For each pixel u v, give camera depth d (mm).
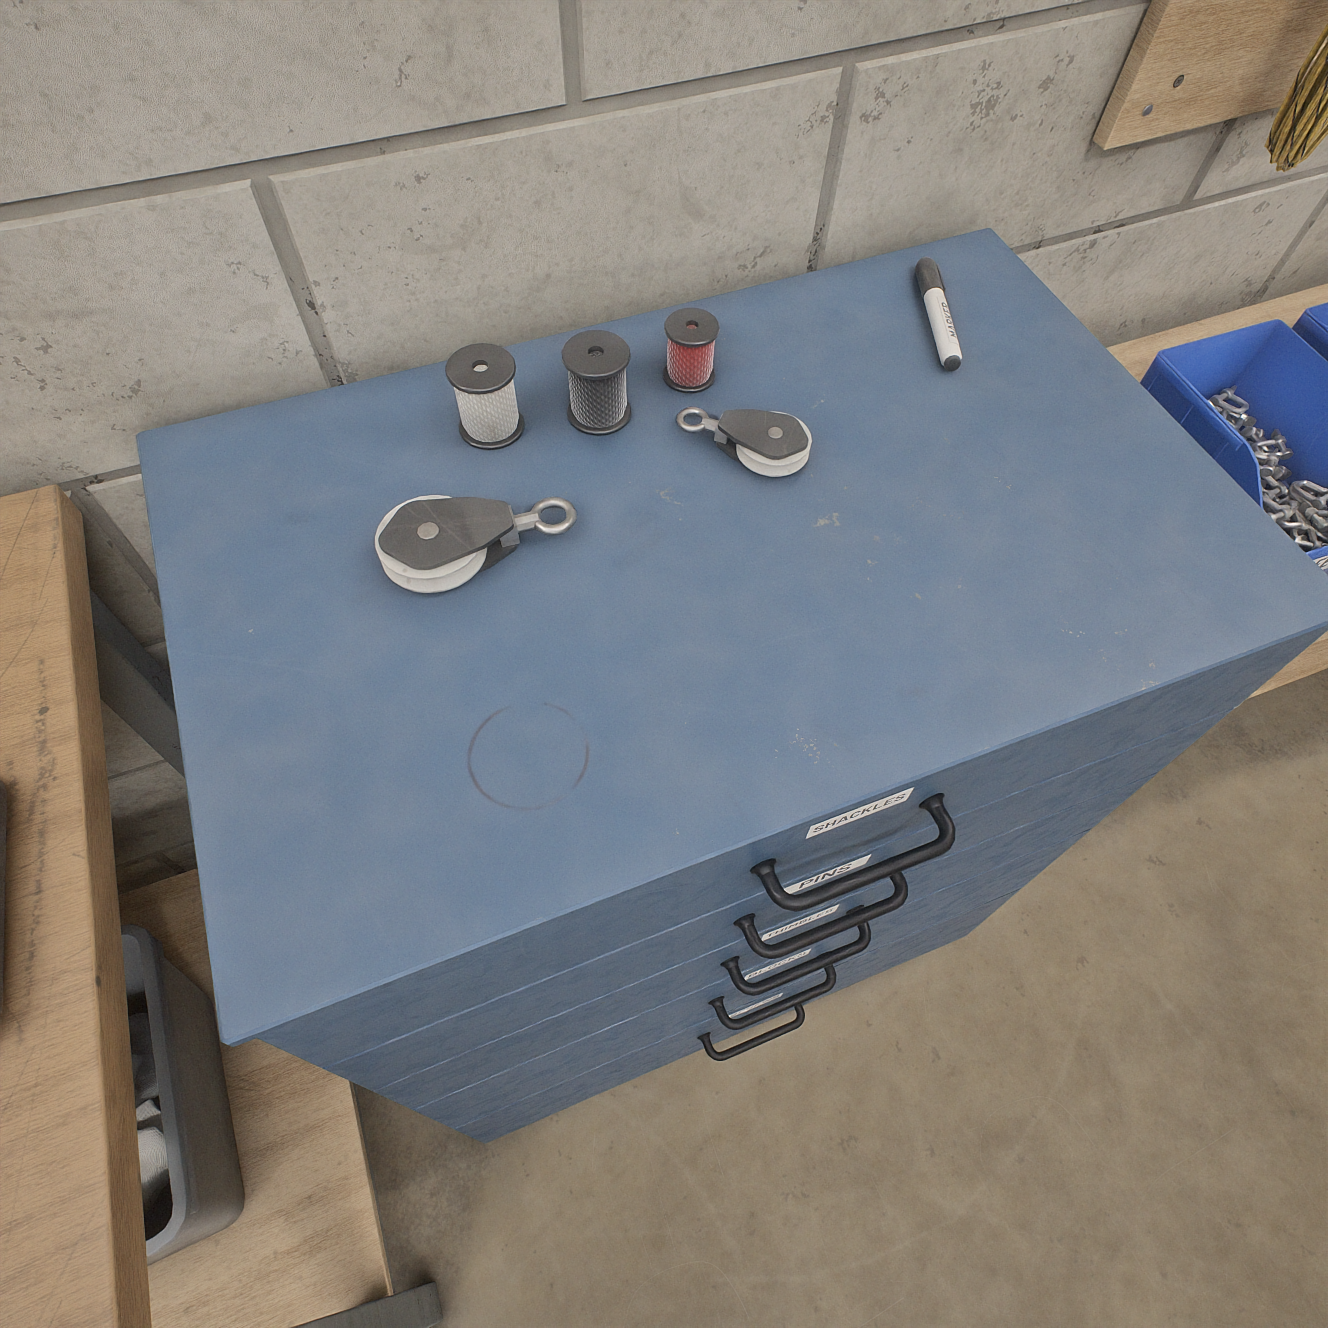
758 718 582
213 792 549
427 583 620
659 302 815
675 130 692
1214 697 694
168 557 640
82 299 631
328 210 643
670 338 701
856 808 574
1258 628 627
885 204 823
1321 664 1365
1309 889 1494
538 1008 692
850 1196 1253
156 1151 967
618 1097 1310
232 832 536
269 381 733
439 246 695
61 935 533
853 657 608
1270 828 1548
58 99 538
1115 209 942
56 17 509
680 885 566
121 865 1257
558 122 657
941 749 573
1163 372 908
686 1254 1214
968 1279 1207
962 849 813
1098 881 1493
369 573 637
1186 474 701
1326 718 1662
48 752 593
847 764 567
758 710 585
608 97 657
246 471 684
